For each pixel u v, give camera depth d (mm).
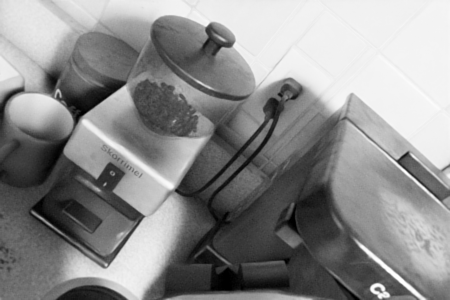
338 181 286
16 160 461
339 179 289
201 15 557
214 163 636
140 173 401
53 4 616
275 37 539
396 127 538
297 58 538
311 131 580
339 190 279
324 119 566
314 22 514
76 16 619
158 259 550
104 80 499
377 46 500
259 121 598
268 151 618
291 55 539
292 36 529
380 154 369
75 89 514
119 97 441
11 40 658
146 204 419
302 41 528
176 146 442
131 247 538
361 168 324
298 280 327
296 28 523
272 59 552
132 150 399
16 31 646
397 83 512
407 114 525
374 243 259
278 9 520
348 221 259
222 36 369
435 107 510
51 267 457
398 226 294
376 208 293
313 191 287
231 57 412
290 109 573
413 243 291
